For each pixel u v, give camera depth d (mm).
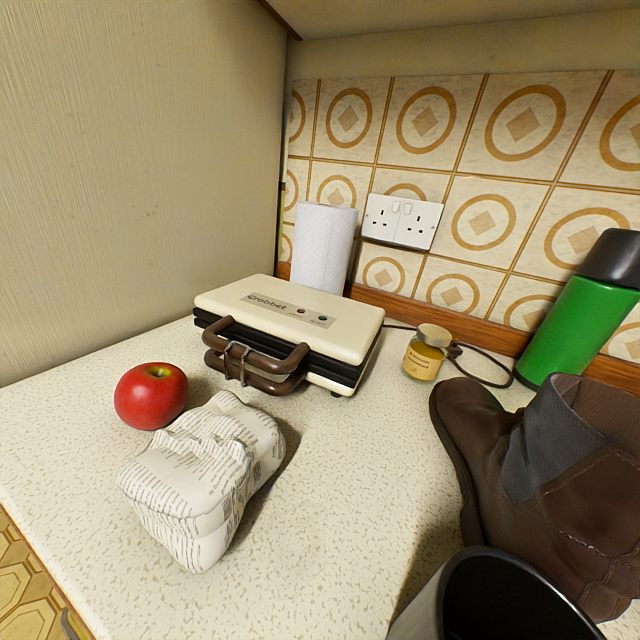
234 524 179
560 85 371
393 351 478
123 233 364
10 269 280
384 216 518
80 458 238
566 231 422
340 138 533
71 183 300
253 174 540
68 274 325
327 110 526
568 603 119
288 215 654
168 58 343
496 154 429
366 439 298
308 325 346
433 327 399
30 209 278
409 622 133
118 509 207
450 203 483
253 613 167
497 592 143
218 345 305
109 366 347
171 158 387
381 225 527
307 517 220
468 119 430
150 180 372
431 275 544
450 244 507
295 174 607
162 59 338
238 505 184
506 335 503
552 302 464
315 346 318
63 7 253
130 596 167
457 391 331
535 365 414
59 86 268
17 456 232
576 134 380
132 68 314
